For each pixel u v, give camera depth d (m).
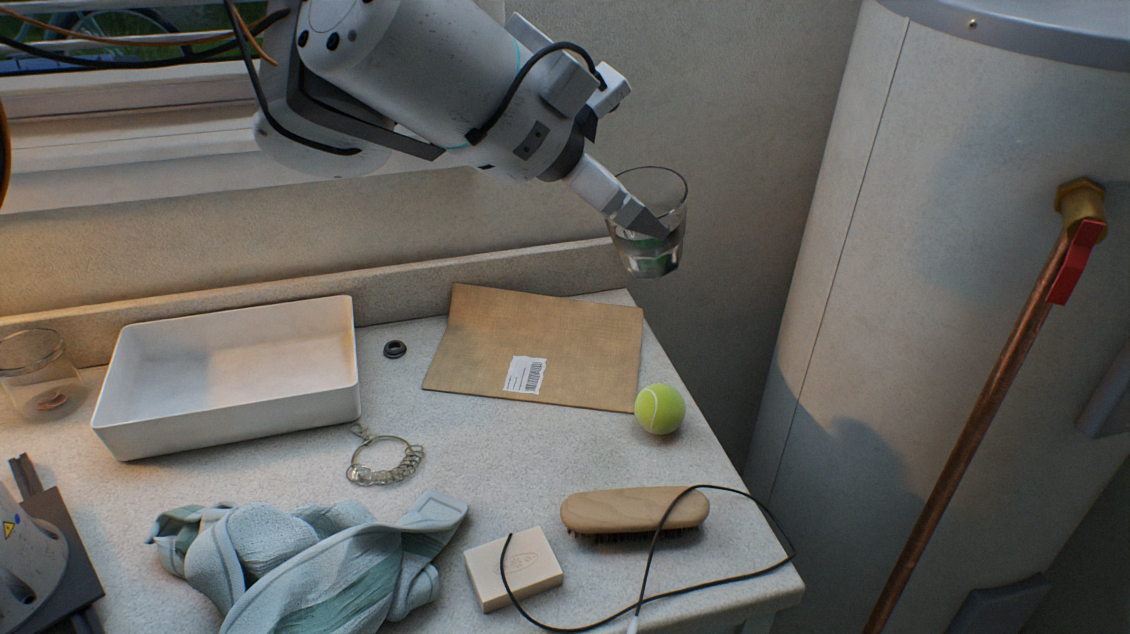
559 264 1.149
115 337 1.024
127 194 0.929
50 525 0.785
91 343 1.020
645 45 1.006
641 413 0.921
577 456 0.918
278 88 0.501
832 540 1.112
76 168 0.895
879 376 0.930
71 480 0.879
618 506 0.807
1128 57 0.627
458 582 0.775
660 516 0.799
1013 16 0.668
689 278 1.277
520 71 0.504
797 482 1.133
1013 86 0.688
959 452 0.849
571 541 0.817
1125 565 1.210
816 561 1.158
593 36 0.979
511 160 0.551
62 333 1.000
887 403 0.937
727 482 0.887
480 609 0.750
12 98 0.905
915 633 1.136
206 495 0.863
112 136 0.905
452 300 1.120
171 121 0.944
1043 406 0.842
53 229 0.944
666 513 0.796
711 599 0.762
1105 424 0.821
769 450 1.202
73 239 0.958
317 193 1.008
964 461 0.852
